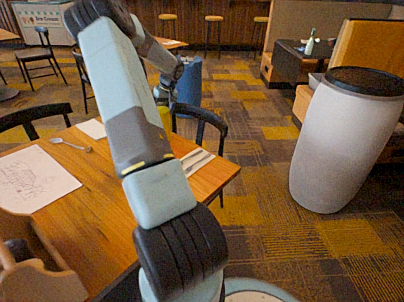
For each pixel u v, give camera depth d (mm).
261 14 5263
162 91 995
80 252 683
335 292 1320
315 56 2580
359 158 1406
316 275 1394
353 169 1456
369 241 1591
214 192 906
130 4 4982
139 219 383
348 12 3605
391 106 1248
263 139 2573
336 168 1475
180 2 5012
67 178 924
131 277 1321
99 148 1094
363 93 1236
